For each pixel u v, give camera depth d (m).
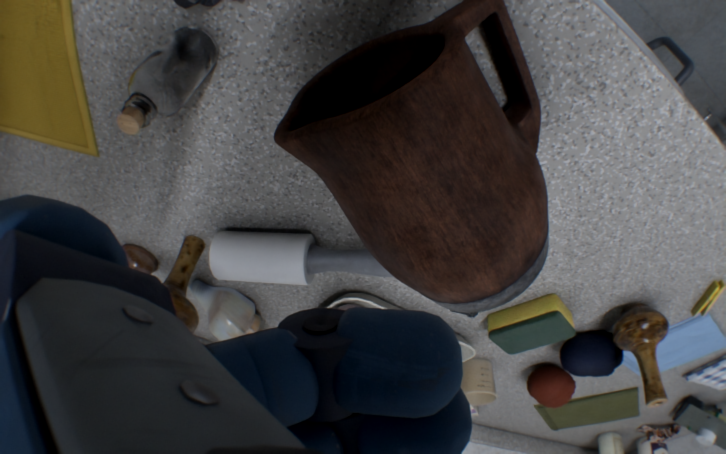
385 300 0.521
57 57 0.296
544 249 0.282
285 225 0.434
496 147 0.222
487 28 0.252
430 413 0.055
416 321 0.056
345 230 0.431
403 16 0.263
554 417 0.805
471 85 0.205
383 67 0.270
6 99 0.331
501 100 0.303
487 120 0.216
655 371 0.423
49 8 0.262
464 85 0.200
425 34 0.237
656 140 0.307
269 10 0.267
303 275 0.409
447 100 0.195
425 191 0.215
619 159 0.327
